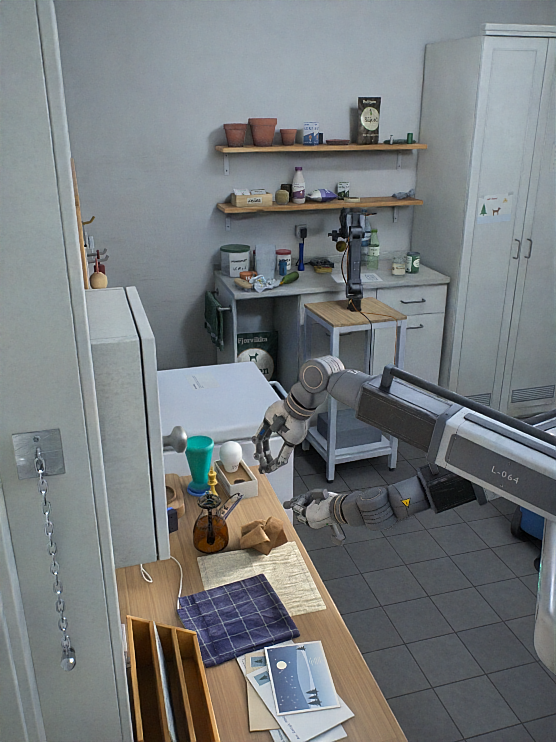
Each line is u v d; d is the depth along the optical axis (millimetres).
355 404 1177
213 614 1303
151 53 3335
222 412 2198
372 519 1287
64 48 3222
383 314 3221
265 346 3880
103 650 688
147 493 763
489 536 2981
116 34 3263
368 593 2635
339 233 3592
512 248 3630
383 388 1156
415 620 2498
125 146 3454
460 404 1083
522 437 1045
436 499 1268
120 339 693
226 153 3603
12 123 496
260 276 3456
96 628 676
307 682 1147
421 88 3783
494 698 2172
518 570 2765
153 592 1370
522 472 1010
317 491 1385
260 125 3438
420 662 2311
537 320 3848
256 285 3392
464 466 1069
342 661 1201
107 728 726
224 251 3620
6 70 483
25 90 491
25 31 478
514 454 1011
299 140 3694
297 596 1356
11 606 601
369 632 2441
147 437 766
